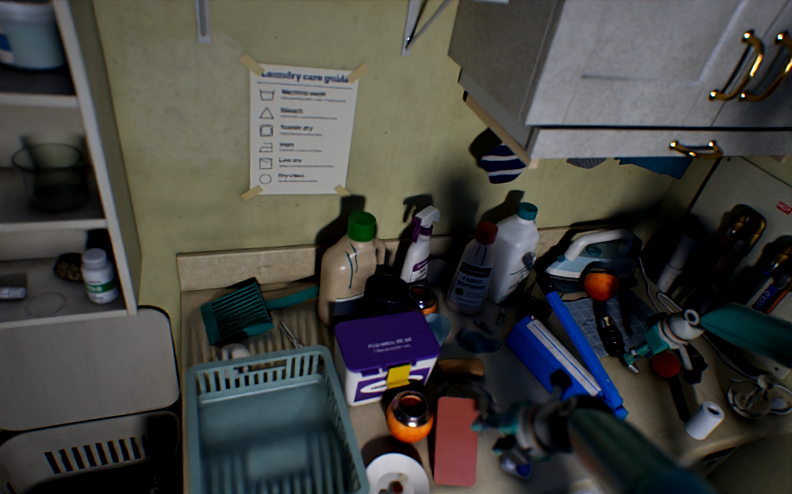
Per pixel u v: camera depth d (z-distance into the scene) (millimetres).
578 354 1217
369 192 1178
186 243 1109
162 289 1165
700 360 1212
